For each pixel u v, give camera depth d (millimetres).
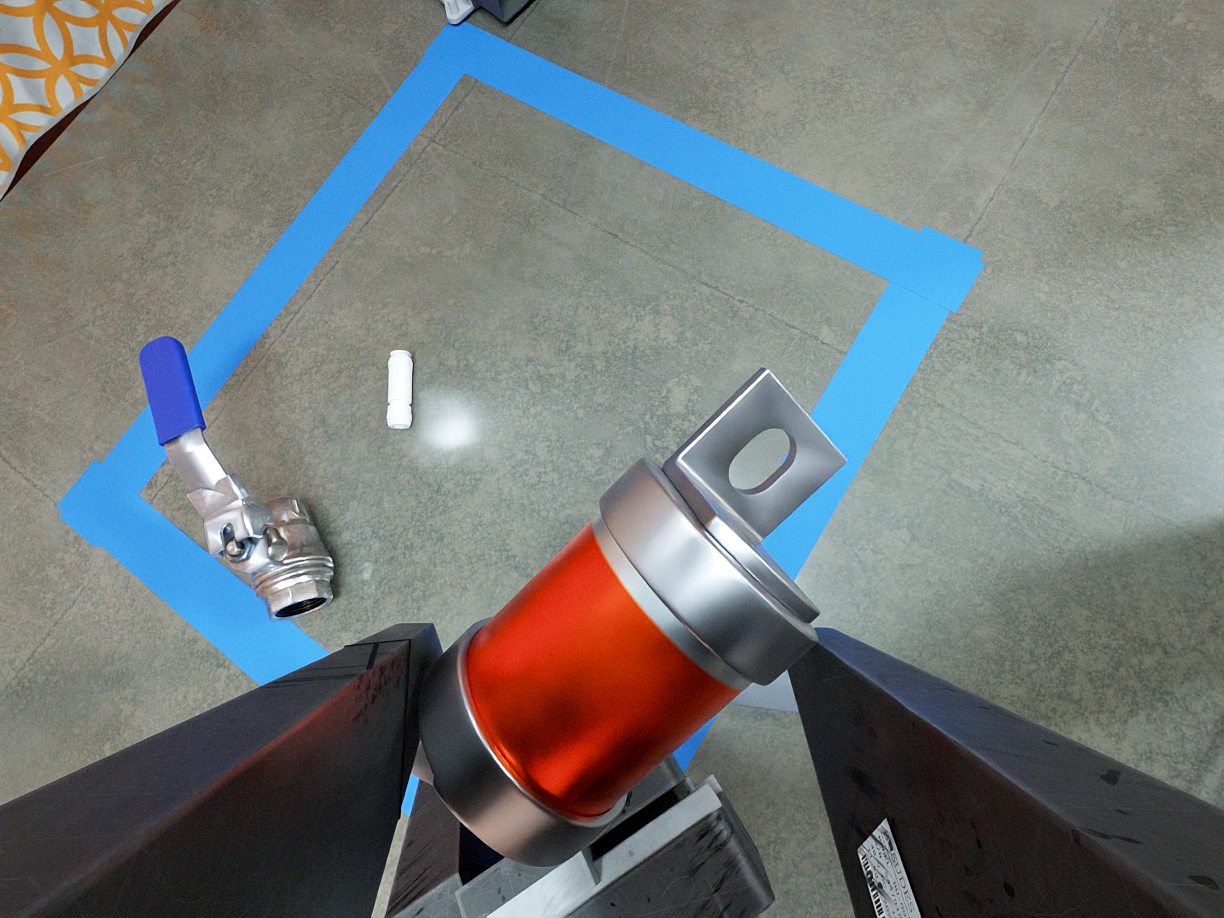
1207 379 300
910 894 58
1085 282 319
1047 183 335
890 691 64
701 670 72
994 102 351
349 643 319
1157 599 279
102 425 369
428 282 367
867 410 316
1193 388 300
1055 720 272
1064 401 306
